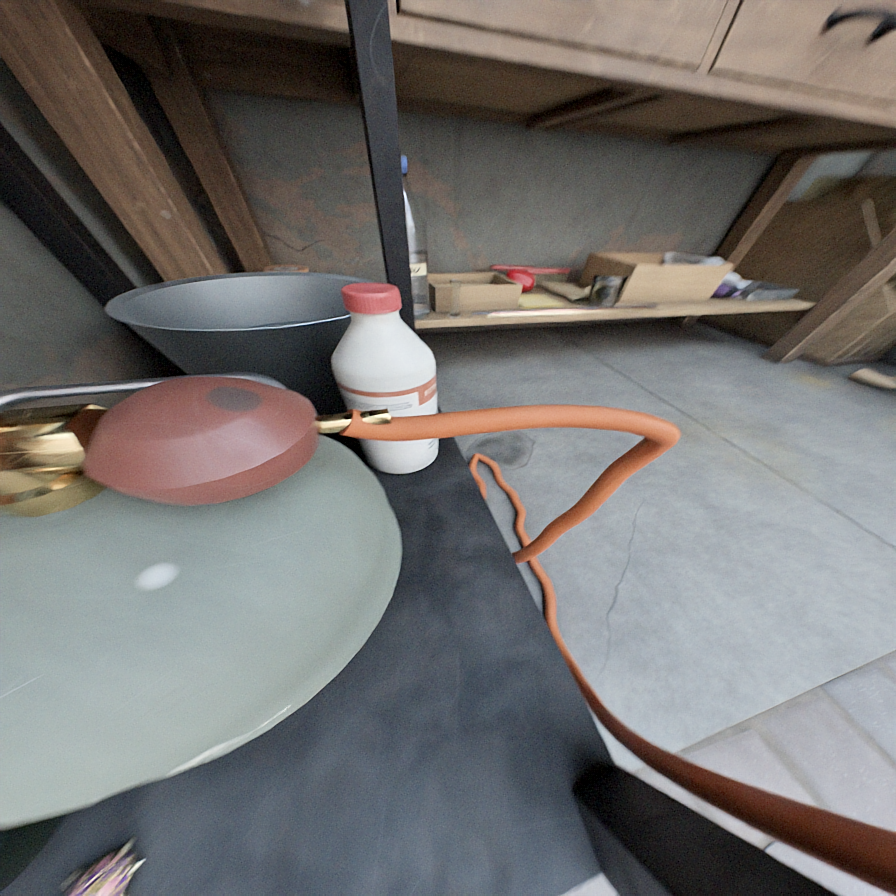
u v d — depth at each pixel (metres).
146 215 0.399
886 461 0.688
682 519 0.536
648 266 0.813
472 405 0.801
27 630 0.082
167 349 0.268
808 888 0.083
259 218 0.804
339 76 0.622
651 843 0.114
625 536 0.503
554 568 0.454
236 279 0.385
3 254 0.300
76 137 0.337
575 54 0.385
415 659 0.213
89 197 0.422
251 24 0.326
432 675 0.206
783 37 0.418
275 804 0.160
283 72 0.601
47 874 0.141
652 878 0.102
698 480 0.615
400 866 0.147
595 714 0.243
